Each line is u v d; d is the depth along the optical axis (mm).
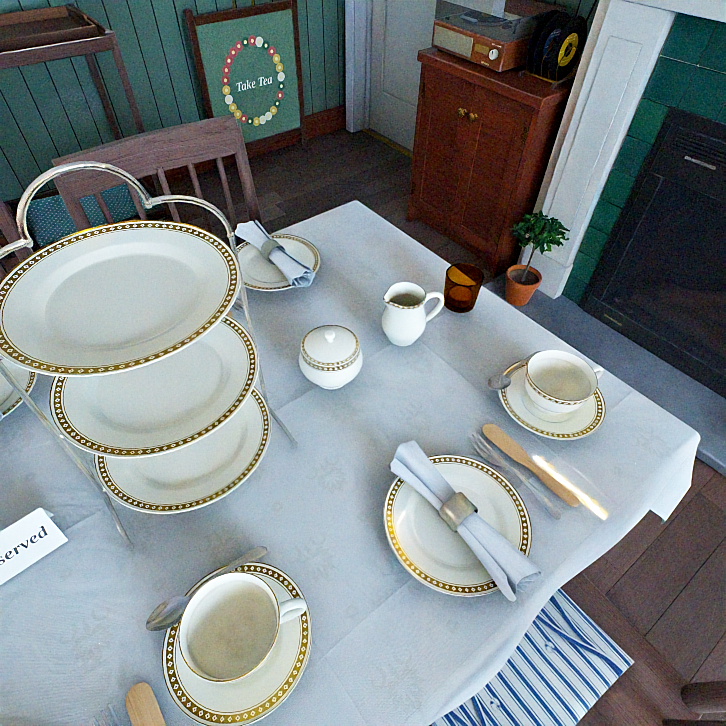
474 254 2212
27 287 439
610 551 1328
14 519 590
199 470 586
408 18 2486
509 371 719
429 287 885
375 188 2598
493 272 2085
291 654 477
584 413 674
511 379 711
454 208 2098
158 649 500
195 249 480
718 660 1163
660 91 1387
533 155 1730
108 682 482
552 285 1925
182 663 472
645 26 1317
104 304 437
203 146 1068
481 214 2003
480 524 536
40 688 478
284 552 566
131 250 487
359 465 642
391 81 2771
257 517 593
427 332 808
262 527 585
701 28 1257
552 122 1682
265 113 2603
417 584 544
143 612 523
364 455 652
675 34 1304
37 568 552
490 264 2161
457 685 486
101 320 423
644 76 1376
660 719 712
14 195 2223
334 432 676
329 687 480
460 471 615
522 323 825
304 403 708
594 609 806
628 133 1501
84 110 2194
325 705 470
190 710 446
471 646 504
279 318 827
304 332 805
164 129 1016
